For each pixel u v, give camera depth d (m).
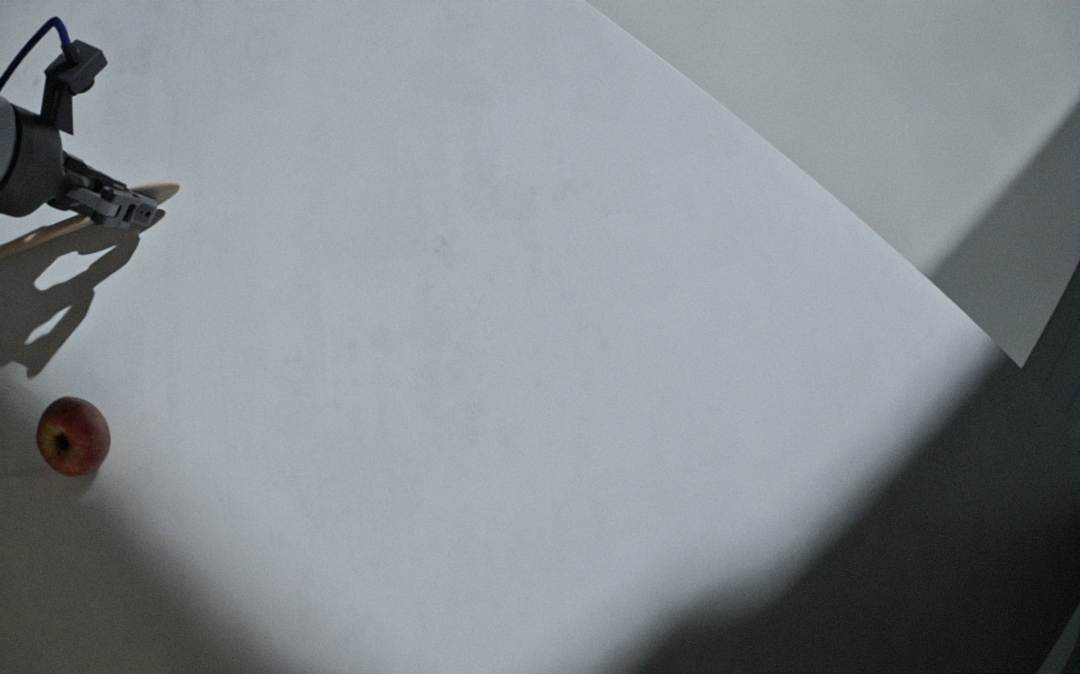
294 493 0.677
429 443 0.691
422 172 0.743
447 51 0.771
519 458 0.691
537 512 0.682
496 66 0.769
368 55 0.767
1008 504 0.698
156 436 0.681
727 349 0.719
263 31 0.769
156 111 0.747
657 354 0.715
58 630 0.637
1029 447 0.710
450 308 0.717
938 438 0.709
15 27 0.765
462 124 0.754
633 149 0.756
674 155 0.757
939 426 0.712
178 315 0.705
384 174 0.741
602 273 0.729
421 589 0.664
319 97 0.755
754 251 0.740
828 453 0.702
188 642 0.644
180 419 0.685
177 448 0.680
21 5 0.771
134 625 0.644
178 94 0.751
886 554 0.684
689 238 0.740
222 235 0.722
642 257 0.734
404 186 0.739
